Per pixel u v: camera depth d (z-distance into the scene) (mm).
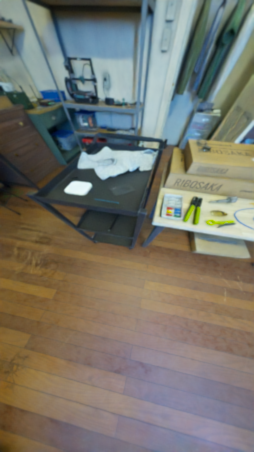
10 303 822
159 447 531
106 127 1850
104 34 1141
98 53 1252
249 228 421
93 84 1374
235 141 1217
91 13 1055
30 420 560
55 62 1366
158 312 819
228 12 1204
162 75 1313
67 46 1246
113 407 588
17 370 648
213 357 700
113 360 681
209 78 1377
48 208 454
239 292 908
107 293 876
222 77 1310
